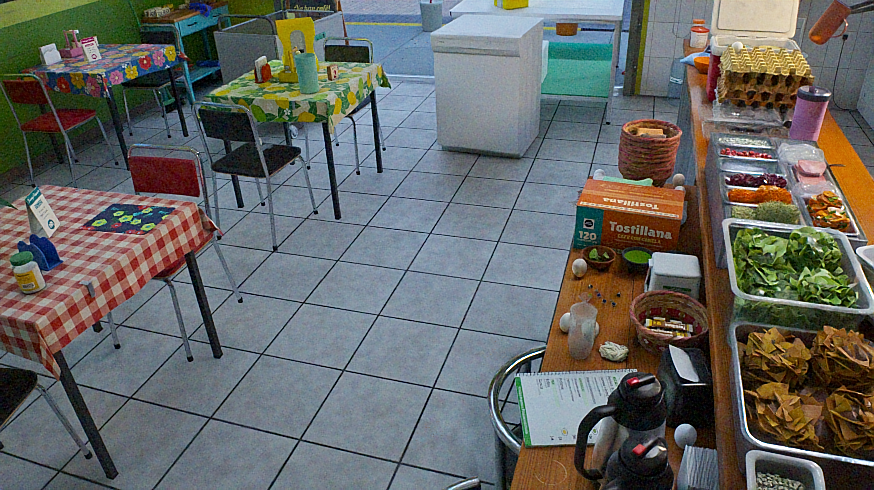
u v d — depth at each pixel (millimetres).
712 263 1555
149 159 2760
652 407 1067
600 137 4804
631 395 1068
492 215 3809
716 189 1694
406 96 5857
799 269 1307
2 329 1859
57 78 4357
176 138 5194
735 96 2264
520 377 1468
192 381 2661
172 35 5148
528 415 1365
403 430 2384
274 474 2228
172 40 5168
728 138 1935
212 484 2198
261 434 2393
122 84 5086
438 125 4548
